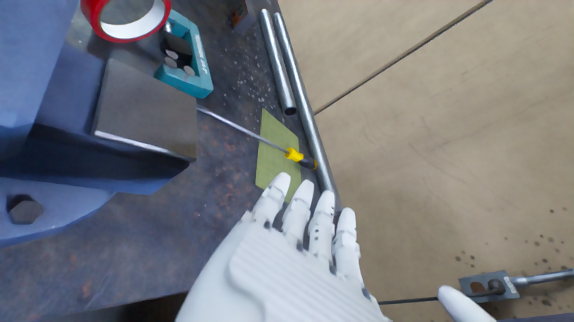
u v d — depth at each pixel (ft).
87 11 0.829
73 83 0.506
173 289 0.763
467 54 2.597
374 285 2.601
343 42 3.769
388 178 2.791
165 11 1.018
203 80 1.208
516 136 2.169
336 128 3.436
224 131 1.291
